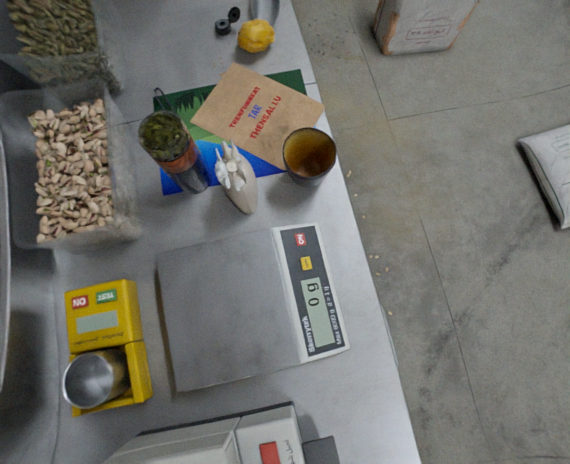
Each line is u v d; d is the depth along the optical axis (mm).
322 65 1666
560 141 1431
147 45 676
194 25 687
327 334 509
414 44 1617
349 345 516
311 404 519
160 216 589
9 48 616
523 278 1421
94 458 500
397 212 1489
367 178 1526
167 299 494
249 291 497
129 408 516
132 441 459
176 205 594
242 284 500
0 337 455
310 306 513
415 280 1420
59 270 567
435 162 1545
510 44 1709
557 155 1414
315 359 494
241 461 418
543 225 1477
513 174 1534
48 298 540
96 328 501
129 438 505
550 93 1639
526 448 1270
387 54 1677
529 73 1667
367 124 1589
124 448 435
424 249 1451
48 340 519
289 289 512
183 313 490
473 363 1340
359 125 1588
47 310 531
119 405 476
